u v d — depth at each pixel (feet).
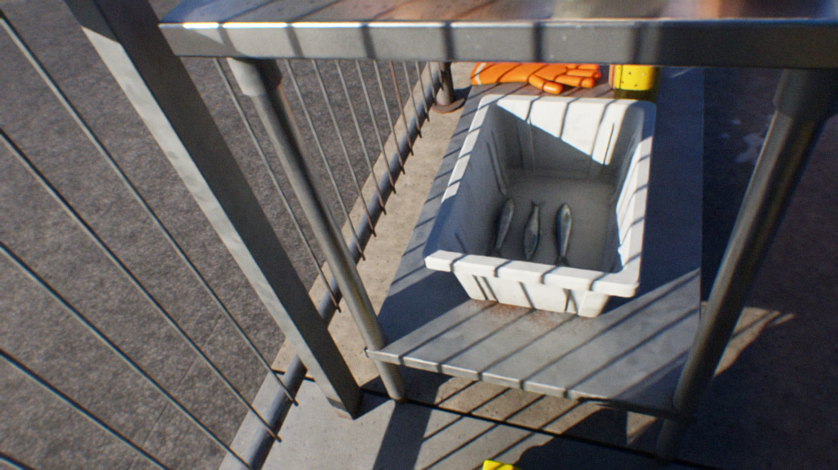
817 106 1.425
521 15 1.420
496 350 3.230
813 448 3.318
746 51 1.290
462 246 3.368
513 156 4.048
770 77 5.481
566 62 1.450
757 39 1.263
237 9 1.733
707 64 1.341
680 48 1.331
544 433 3.664
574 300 3.149
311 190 2.389
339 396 3.655
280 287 2.837
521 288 3.163
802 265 4.104
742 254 1.908
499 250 3.649
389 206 5.242
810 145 1.542
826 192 4.485
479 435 3.713
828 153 4.740
